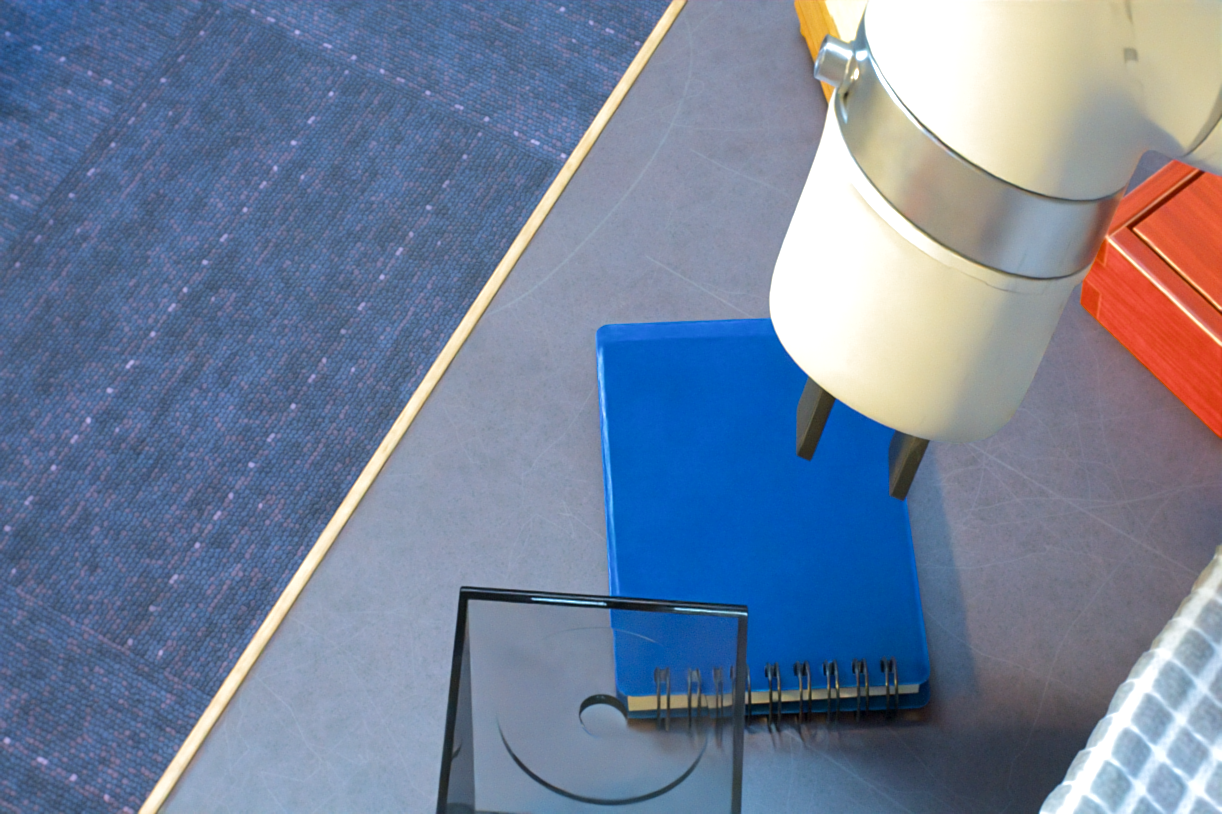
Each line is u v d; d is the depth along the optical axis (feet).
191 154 7.634
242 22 7.941
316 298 7.333
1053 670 2.773
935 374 2.497
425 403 2.969
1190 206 3.011
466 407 2.961
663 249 3.097
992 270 2.398
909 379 2.500
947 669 2.772
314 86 7.794
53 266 7.388
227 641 6.690
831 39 2.448
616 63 7.863
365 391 7.150
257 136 7.678
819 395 2.583
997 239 2.381
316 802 2.673
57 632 6.699
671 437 2.911
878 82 2.396
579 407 2.963
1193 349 2.931
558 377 2.987
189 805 2.669
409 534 2.862
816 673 2.731
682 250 3.097
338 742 2.713
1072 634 2.799
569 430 2.944
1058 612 2.814
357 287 7.358
